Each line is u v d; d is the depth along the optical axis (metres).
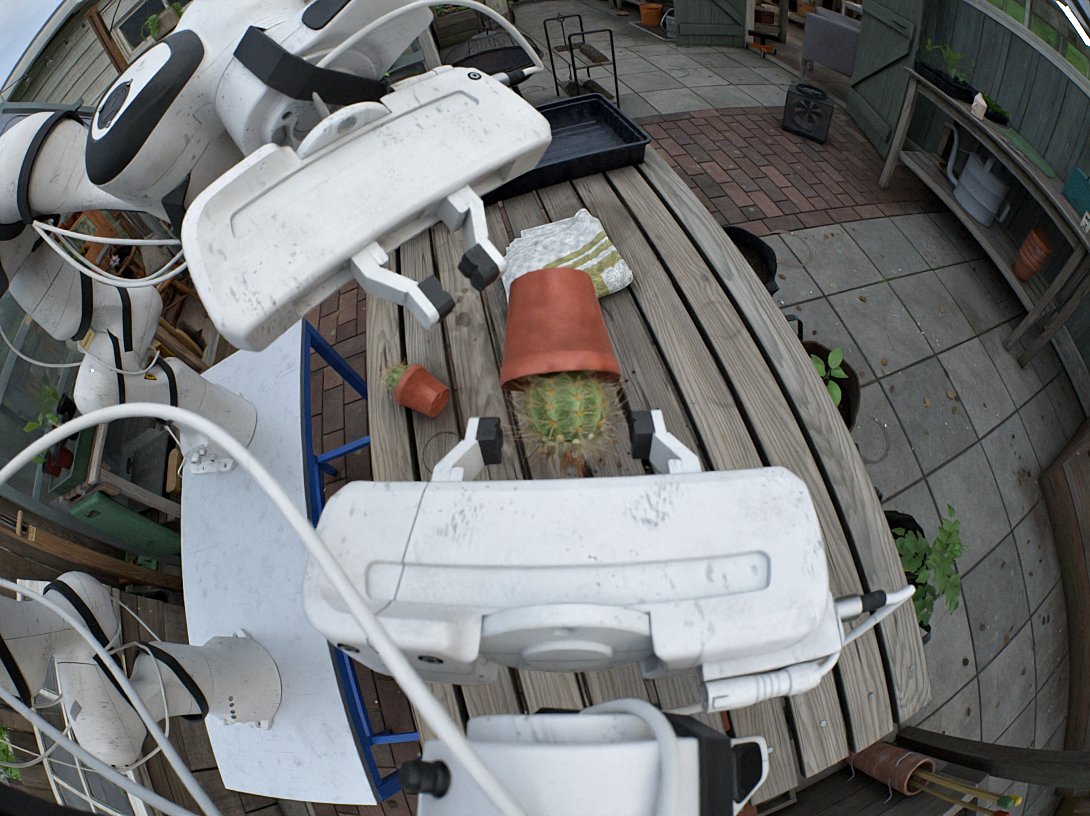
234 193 0.143
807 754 0.309
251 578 0.614
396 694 1.117
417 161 0.178
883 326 1.356
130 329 0.453
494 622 0.122
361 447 1.375
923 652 0.319
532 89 2.628
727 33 2.638
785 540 0.137
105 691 0.218
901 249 1.502
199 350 1.345
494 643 0.128
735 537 0.141
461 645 0.119
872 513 0.413
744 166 1.874
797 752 0.322
